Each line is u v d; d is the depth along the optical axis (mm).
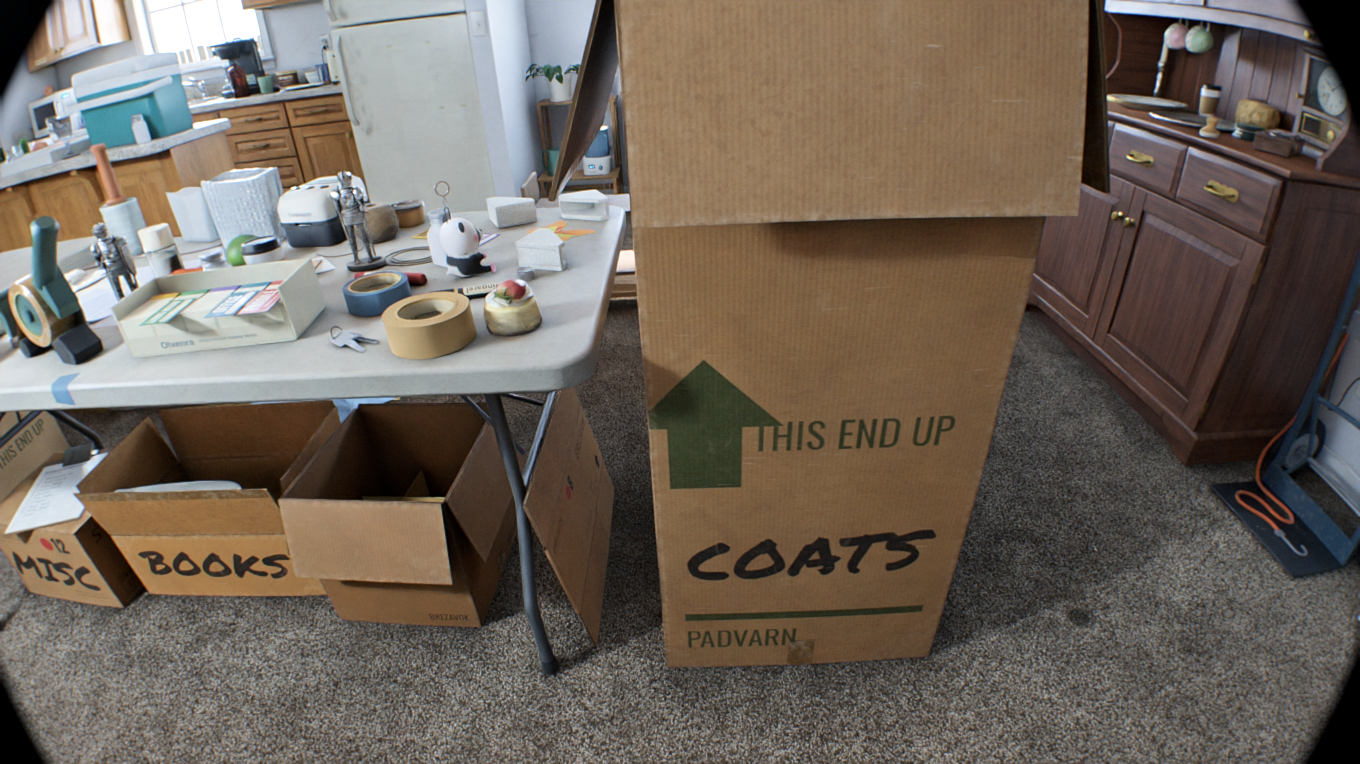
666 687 1211
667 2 638
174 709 1157
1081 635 1243
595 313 925
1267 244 1355
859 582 1111
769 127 673
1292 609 1222
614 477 1765
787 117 670
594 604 1333
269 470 1594
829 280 815
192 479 1600
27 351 893
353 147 3576
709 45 650
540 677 1238
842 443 951
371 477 1515
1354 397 1462
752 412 923
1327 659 1091
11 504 1331
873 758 1063
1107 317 2006
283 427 1536
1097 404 1970
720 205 696
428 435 1496
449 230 1020
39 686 1163
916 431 940
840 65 654
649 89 663
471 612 1316
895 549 1069
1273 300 1412
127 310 863
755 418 928
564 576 1198
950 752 1067
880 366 882
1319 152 1361
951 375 890
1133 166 1813
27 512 1300
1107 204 1965
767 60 653
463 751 1110
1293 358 1496
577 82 694
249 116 3469
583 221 1332
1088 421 1897
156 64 1961
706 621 1165
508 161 3355
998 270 808
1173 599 1298
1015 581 1390
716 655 1219
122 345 918
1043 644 1237
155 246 1113
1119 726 1068
